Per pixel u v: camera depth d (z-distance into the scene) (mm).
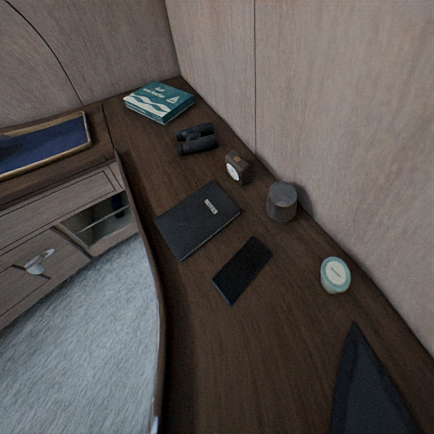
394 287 495
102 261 1107
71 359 951
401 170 378
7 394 955
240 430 439
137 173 800
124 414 873
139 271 1065
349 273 501
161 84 1184
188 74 1239
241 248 599
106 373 915
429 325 466
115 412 879
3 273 861
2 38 878
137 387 888
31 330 1019
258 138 798
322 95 470
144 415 865
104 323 976
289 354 467
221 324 488
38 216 808
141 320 960
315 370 462
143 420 862
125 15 1051
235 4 617
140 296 1003
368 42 351
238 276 543
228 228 651
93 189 872
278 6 484
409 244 416
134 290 1019
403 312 506
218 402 448
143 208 694
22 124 1008
